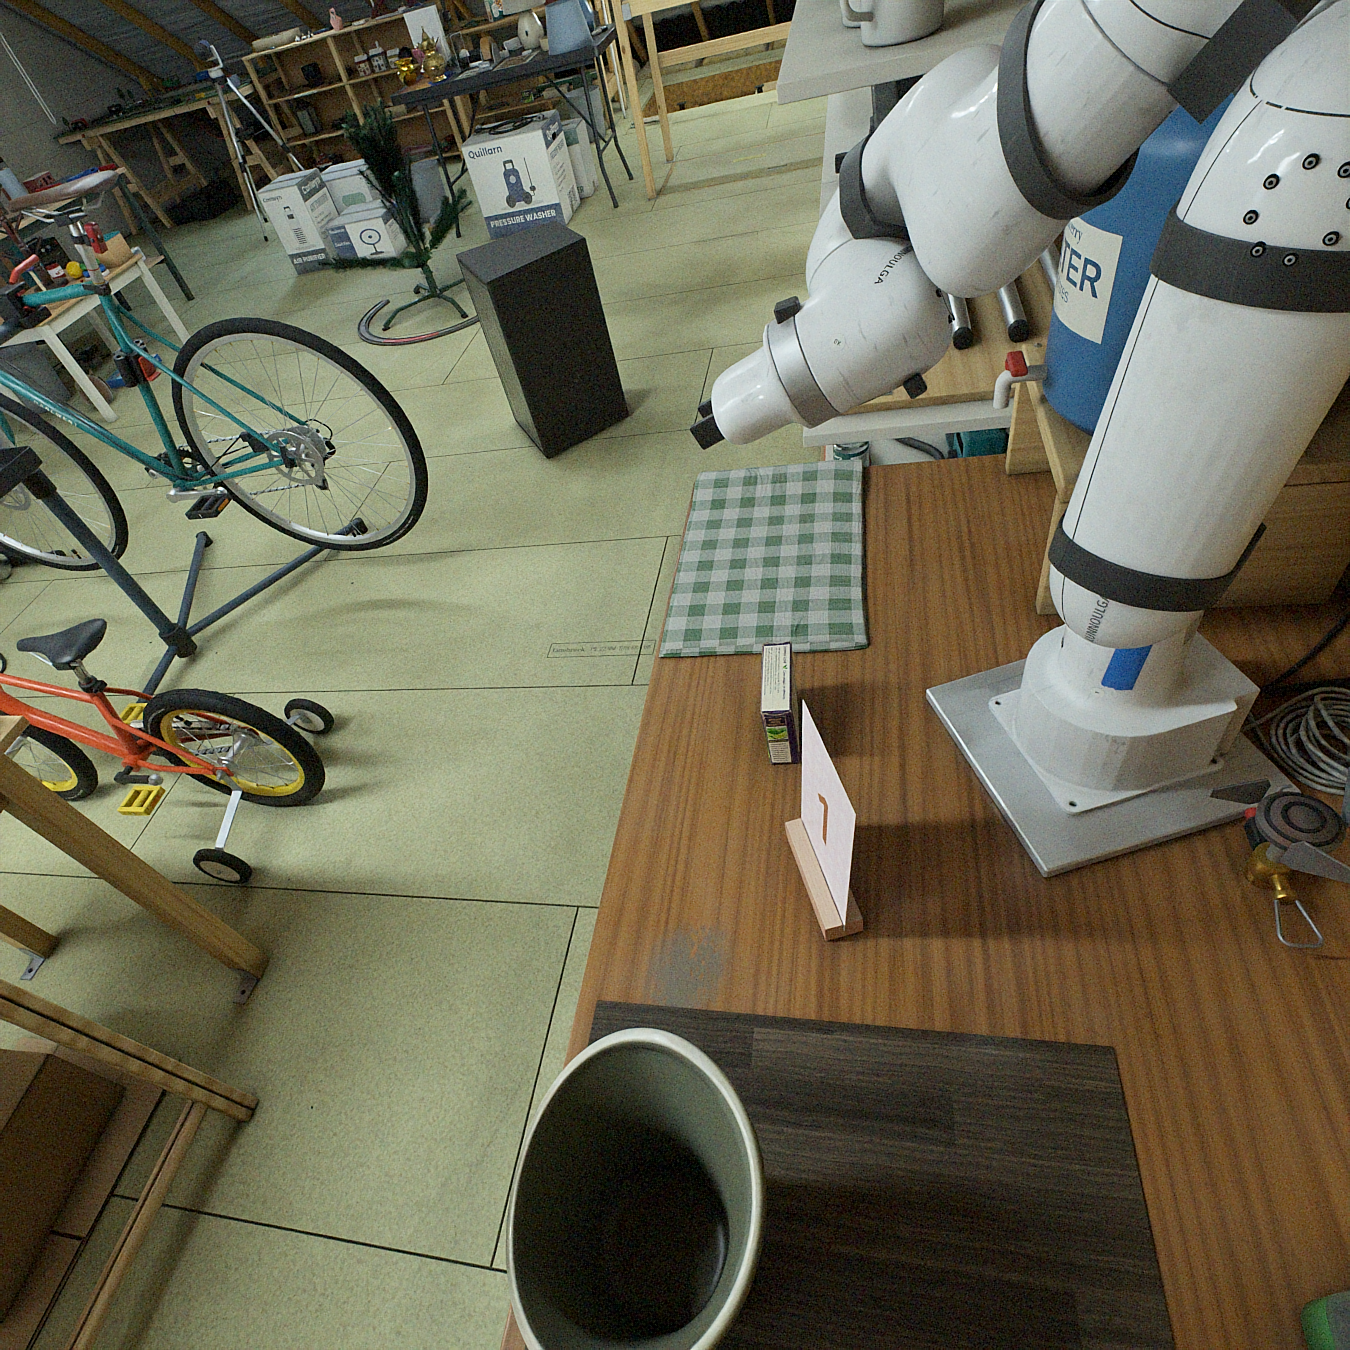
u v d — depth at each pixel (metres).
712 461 2.573
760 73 6.460
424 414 3.276
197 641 2.507
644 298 3.606
